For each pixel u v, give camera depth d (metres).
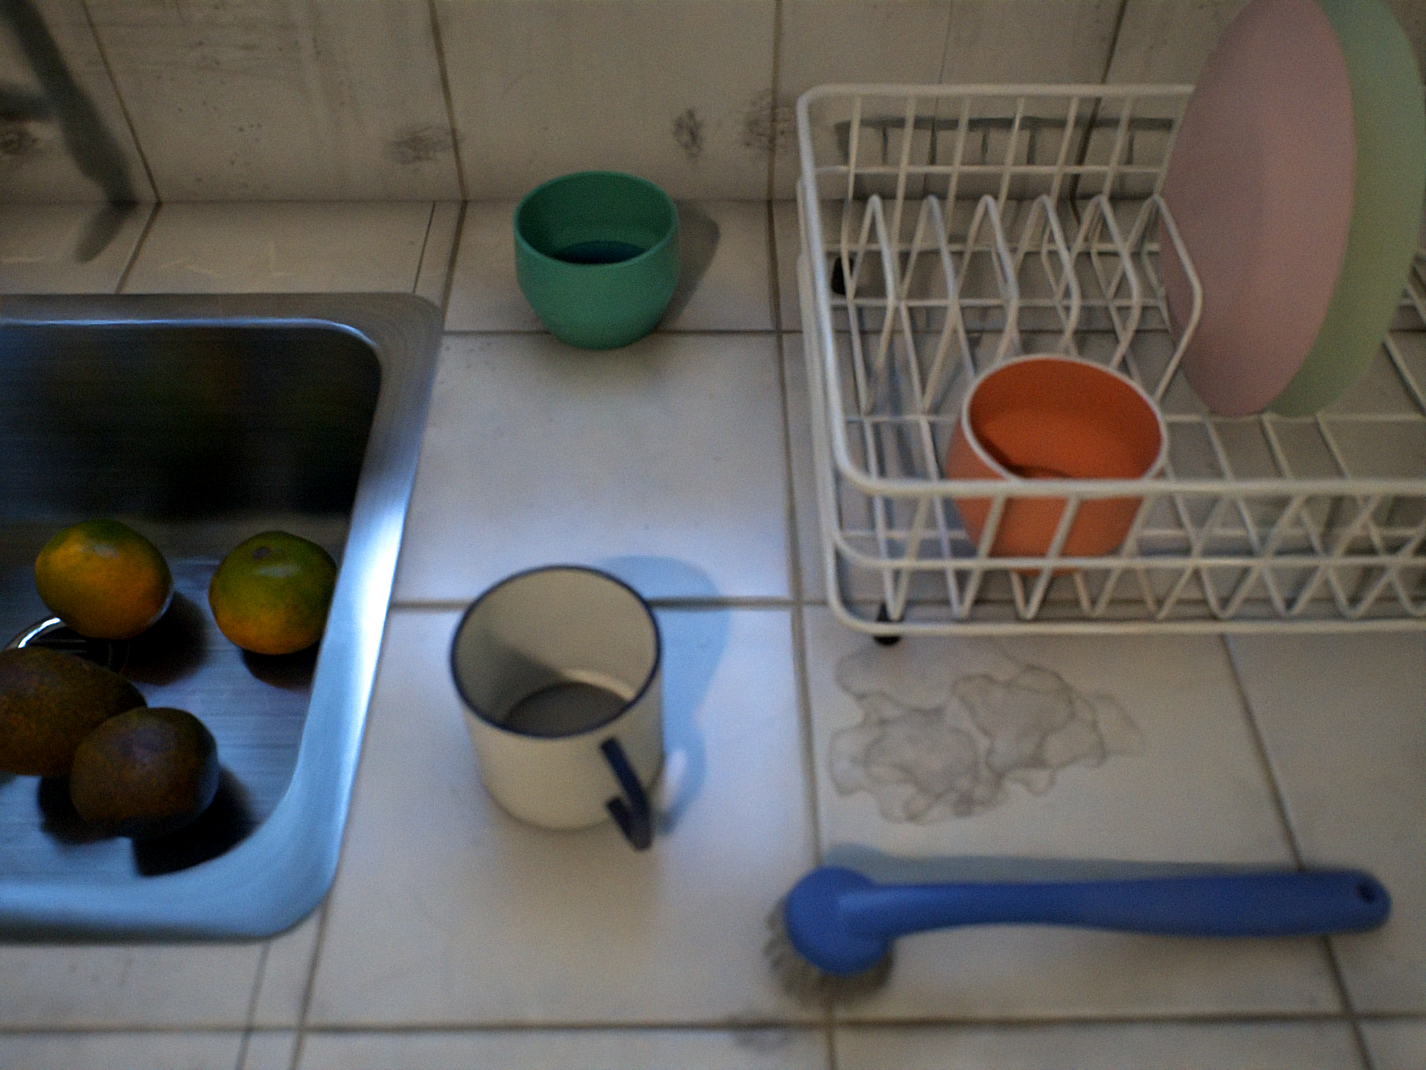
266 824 0.519
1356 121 0.534
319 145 0.780
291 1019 0.469
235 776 0.727
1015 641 0.585
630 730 0.478
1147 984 0.479
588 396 0.693
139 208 0.806
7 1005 0.471
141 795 0.639
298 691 0.765
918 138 0.782
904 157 0.702
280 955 0.485
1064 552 0.547
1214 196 0.590
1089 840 0.519
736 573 0.611
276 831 0.517
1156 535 0.603
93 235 0.787
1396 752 0.547
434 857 0.512
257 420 0.784
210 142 0.777
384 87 0.751
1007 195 0.814
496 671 0.537
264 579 0.741
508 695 0.556
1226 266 0.577
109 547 0.739
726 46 0.733
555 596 0.525
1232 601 0.549
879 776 0.538
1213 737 0.552
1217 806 0.529
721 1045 0.464
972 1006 0.474
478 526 0.630
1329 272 0.517
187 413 0.779
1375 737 0.552
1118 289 0.757
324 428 0.789
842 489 0.648
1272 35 0.556
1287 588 0.607
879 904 0.460
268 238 0.786
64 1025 0.467
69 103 0.756
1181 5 0.717
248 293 0.747
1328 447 0.670
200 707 0.757
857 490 0.647
